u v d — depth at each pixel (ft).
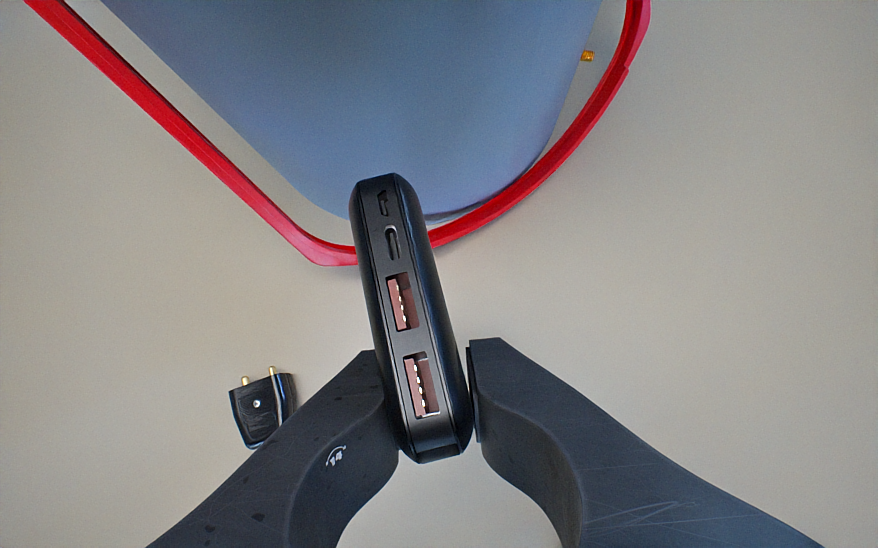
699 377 0.899
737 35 1.133
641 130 1.084
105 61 0.596
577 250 1.011
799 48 1.100
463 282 1.021
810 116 1.042
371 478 0.299
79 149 1.284
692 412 0.881
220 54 0.507
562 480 0.244
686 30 1.156
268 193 1.159
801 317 0.910
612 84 0.987
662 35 1.160
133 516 0.951
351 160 0.731
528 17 0.526
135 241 1.164
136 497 0.962
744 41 1.125
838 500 0.808
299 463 0.248
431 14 0.454
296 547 0.216
